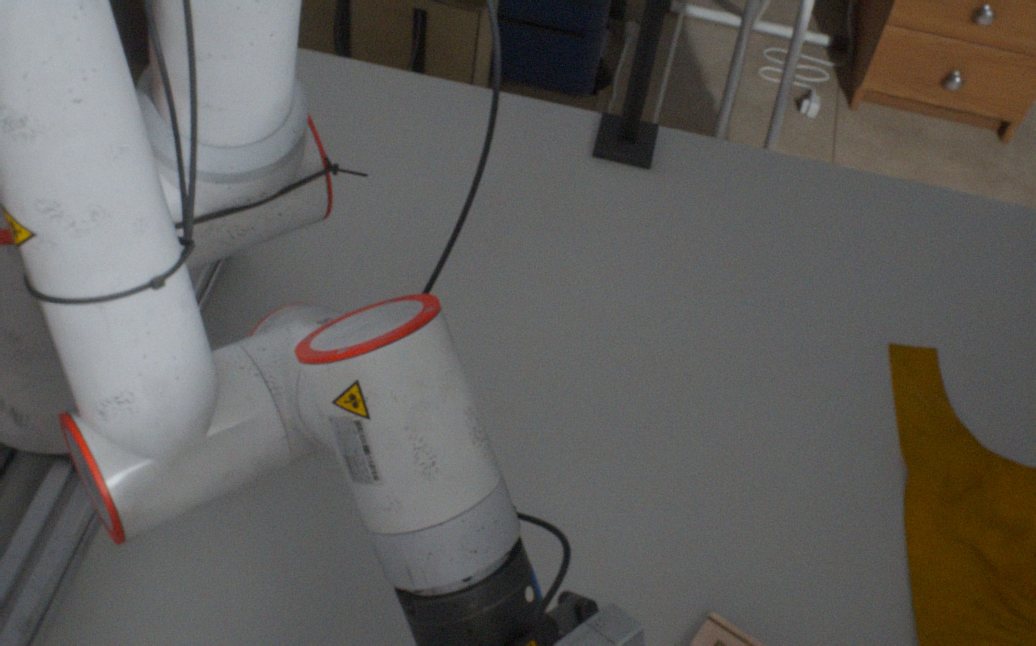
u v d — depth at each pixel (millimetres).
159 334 644
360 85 1304
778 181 1283
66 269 610
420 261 1159
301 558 955
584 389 1087
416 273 1149
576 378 1094
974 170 2572
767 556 1002
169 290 643
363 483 650
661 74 2654
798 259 1216
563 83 2544
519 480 1021
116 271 617
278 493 988
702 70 2678
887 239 1247
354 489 660
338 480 1002
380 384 626
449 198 1215
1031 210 1299
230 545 955
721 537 1008
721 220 1238
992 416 1119
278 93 810
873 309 1185
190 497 692
